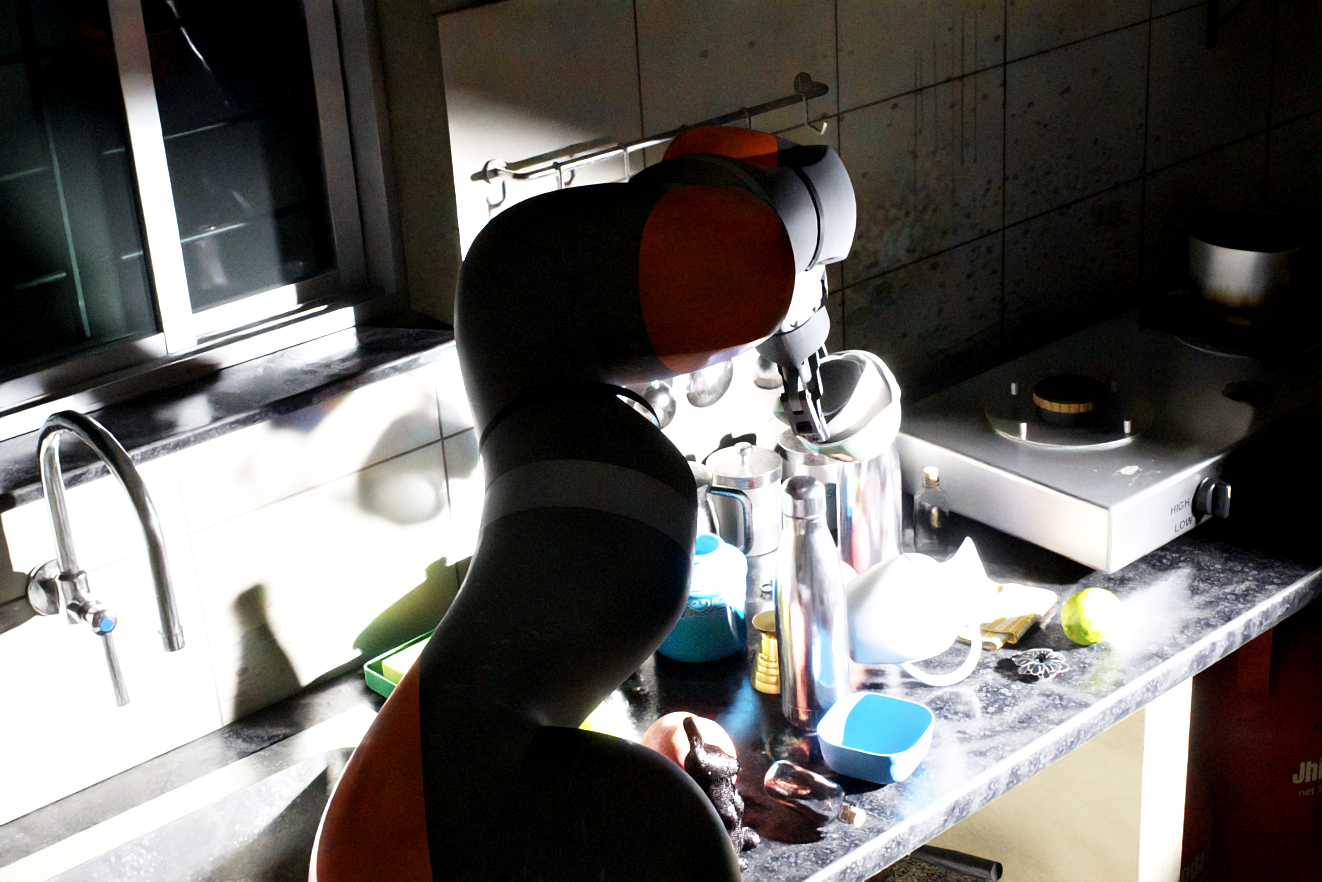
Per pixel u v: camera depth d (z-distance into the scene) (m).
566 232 1.301
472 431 2.137
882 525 2.139
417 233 2.119
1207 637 2.079
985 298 2.648
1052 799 2.259
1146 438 2.296
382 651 2.140
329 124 2.106
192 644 1.978
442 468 2.124
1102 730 1.984
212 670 2.002
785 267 1.321
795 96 2.247
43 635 1.866
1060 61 2.614
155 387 1.996
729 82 2.241
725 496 2.197
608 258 1.285
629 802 1.072
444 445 2.118
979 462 2.271
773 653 2.018
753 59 2.256
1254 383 2.422
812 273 1.748
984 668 2.049
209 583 1.971
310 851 1.987
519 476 1.208
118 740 1.952
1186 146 2.853
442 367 2.087
